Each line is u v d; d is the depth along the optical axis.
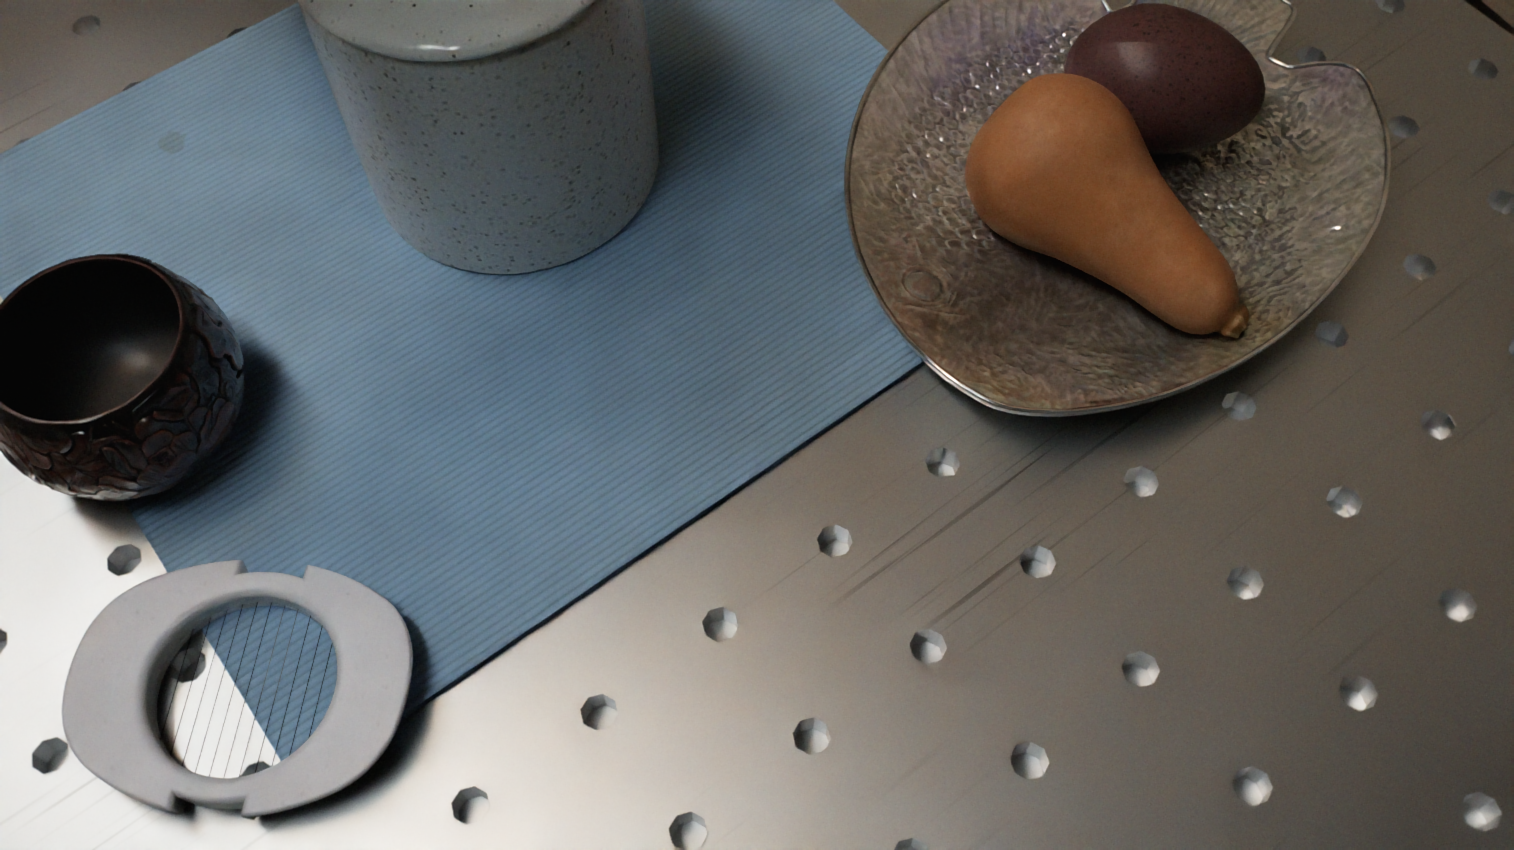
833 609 0.515
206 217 0.603
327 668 0.504
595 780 0.486
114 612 0.502
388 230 0.598
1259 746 0.487
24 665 0.511
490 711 0.499
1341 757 0.484
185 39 0.658
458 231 0.560
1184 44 0.561
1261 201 0.593
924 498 0.535
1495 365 0.558
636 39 0.534
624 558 0.522
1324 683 0.497
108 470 0.499
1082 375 0.539
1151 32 0.564
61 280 0.526
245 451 0.548
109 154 0.621
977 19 0.627
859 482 0.539
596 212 0.571
